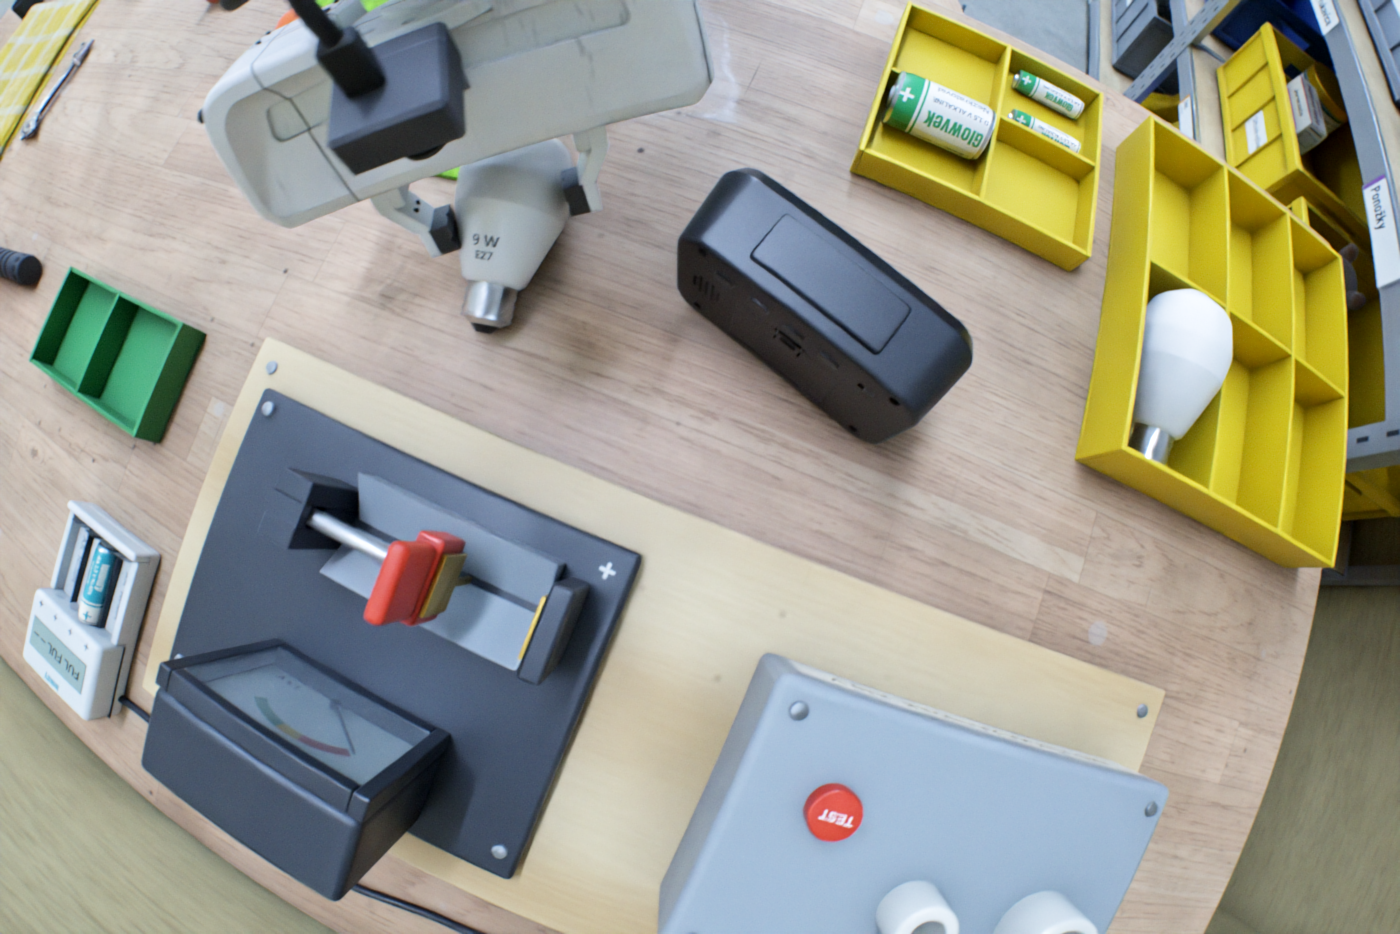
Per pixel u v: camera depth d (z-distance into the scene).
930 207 0.307
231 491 0.255
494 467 0.270
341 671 0.242
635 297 0.296
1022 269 0.301
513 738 0.238
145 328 0.292
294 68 0.156
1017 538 0.277
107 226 0.309
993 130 0.293
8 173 0.323
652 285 0.297
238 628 0.244
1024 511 0.279
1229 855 0.241
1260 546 0.263
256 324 0.294
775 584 0.261
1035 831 0.195
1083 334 0.295
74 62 0.332
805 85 0.320
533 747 0.237
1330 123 0.620
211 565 0.248
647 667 0.255
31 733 0.232
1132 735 0.247
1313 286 0.292
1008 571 0.274
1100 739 0.247
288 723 0.194
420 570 0.195
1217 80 0.795
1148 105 1.172
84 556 0.257
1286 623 0.266
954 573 0.274
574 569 0.251
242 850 0.245
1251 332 0.261
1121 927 0.237
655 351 0.291
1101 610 0.270
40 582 0.267
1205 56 0.805
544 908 0.235
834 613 0.259
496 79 0.189
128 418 0.282
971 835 0.195
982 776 0.200
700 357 0.291
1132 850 0.191
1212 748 0.255
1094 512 0.279
